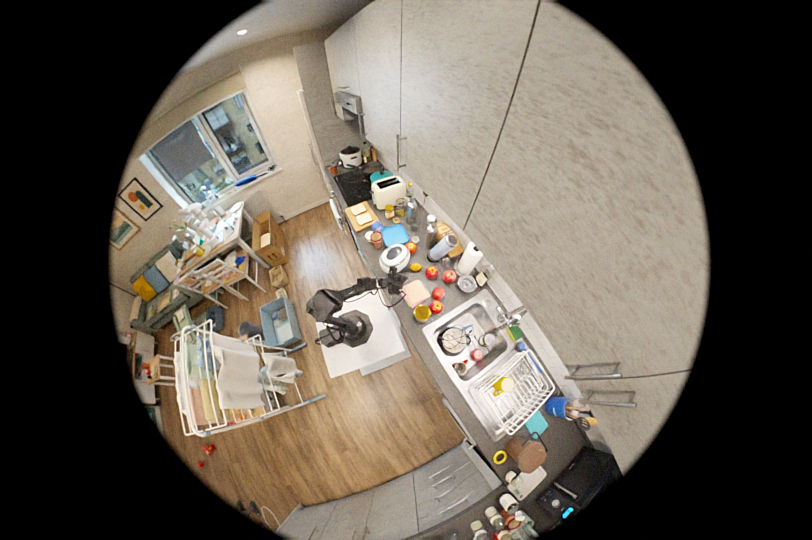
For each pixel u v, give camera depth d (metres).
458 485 0.622
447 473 0.810
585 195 0.206
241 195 1.780
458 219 0.575
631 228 0.152
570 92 0.139
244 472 0.758
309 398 1.360
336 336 0.833
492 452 0.583
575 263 0.270
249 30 0.382
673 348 0.099
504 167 0.330
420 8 0.198
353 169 1.711
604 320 0.233
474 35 0.183
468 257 0.946
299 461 0.992
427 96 0.395
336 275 2.074
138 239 0.911
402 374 1.556
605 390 0.237
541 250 0.337
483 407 0.720
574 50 0.091
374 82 0.565
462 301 1.020
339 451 1.114
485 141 0.335
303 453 1.047
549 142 0.217
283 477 0.853
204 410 0.371
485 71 0.226
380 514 0.554
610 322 0.221
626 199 0.146
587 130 0.152
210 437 0.853
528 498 0.394
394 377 1.538
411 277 1.091
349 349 0.852
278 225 2.242
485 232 0.485
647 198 0.116
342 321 0.717
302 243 2.306
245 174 1.740
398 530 0.398
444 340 1.031
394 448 1.174
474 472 0.708
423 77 0.359
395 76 0.444
